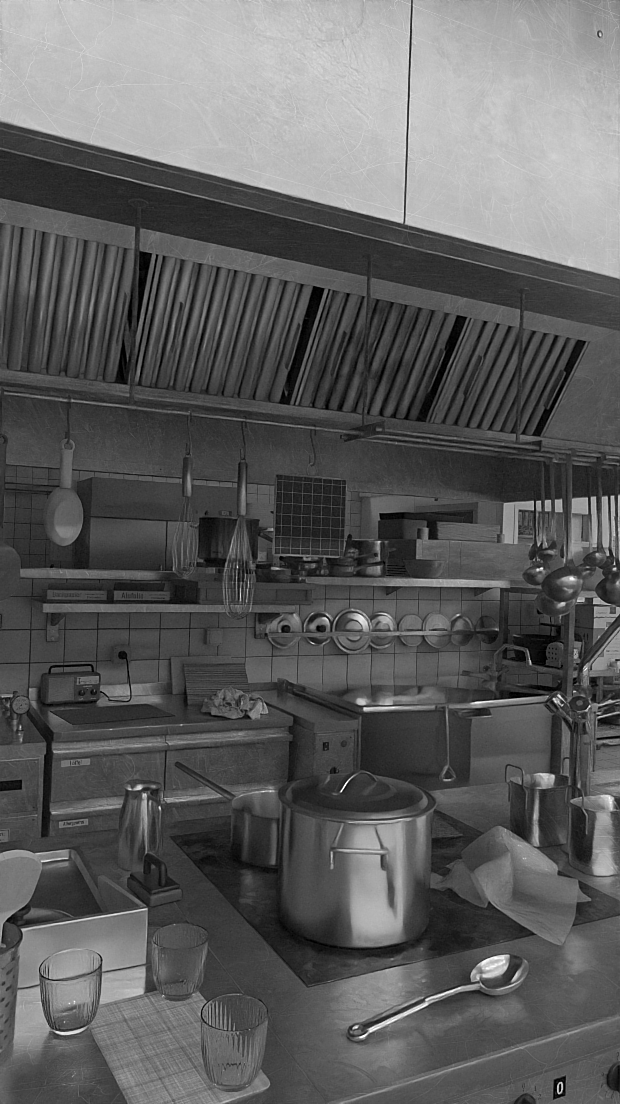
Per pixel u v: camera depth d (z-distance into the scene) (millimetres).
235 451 4219
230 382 2376
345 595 4480
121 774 3235
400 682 4206
